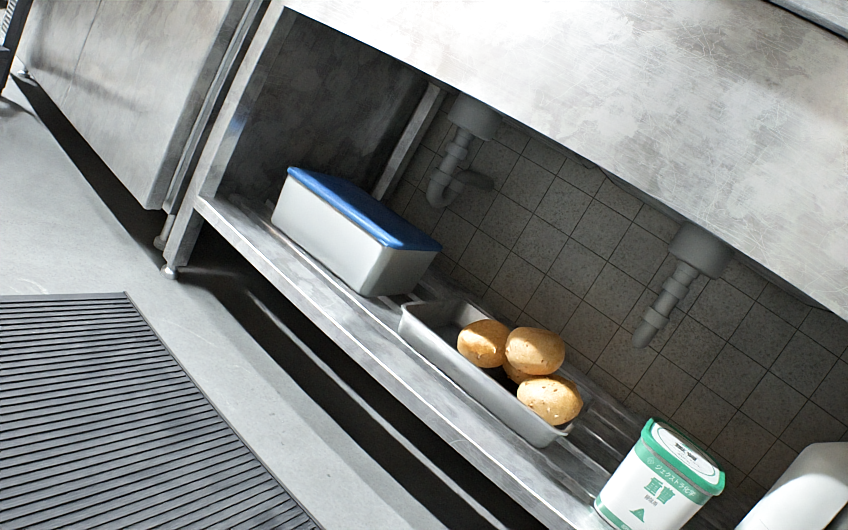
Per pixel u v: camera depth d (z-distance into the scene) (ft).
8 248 2.330
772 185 1.485
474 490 2.709
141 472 1.708
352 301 2.667
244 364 2.657
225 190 3.197
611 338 3.582
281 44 2.640
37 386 1.746
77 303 2.283
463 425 2.082
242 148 3.111
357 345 2.261
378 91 3.769
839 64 1.370
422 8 2.088
